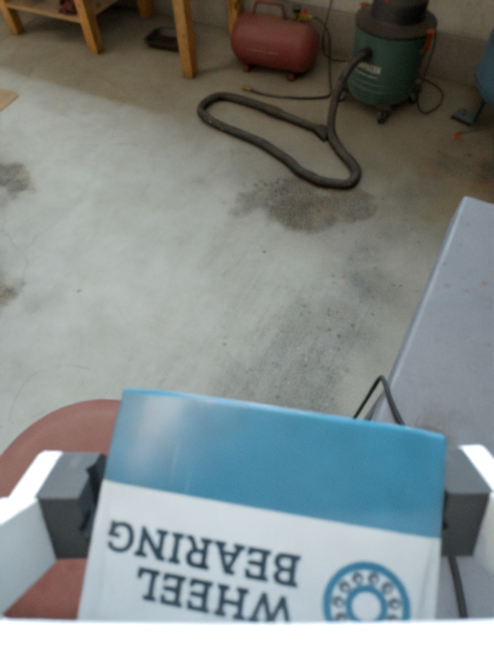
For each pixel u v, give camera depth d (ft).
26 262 5.342
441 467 0.265
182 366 4.506
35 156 6.437
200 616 0.262
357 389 4.295
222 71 7.453
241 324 4.743
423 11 5.461
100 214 5.725
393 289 4.905
